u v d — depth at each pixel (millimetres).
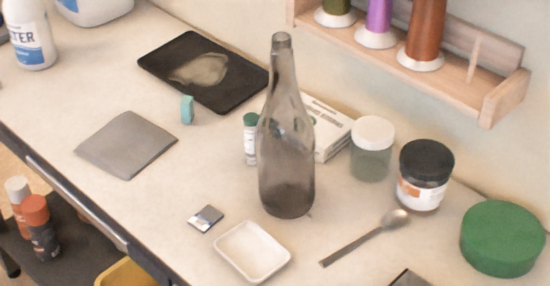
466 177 1162
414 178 1060
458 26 1007
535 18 931
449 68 1023
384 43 1057
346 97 1277
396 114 1207
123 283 1788
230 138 1251
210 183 1170
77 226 2032
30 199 1835
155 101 1328
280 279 1028
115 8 1515
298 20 1122
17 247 1978
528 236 1026
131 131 1249
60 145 1241
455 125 1123
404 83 1158
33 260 1944
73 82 1372
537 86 980
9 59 1429
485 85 994
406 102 1176
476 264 1032
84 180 1178
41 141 1249
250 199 1143
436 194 1080
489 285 1017
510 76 962
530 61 968
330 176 1180
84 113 1304
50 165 1207
